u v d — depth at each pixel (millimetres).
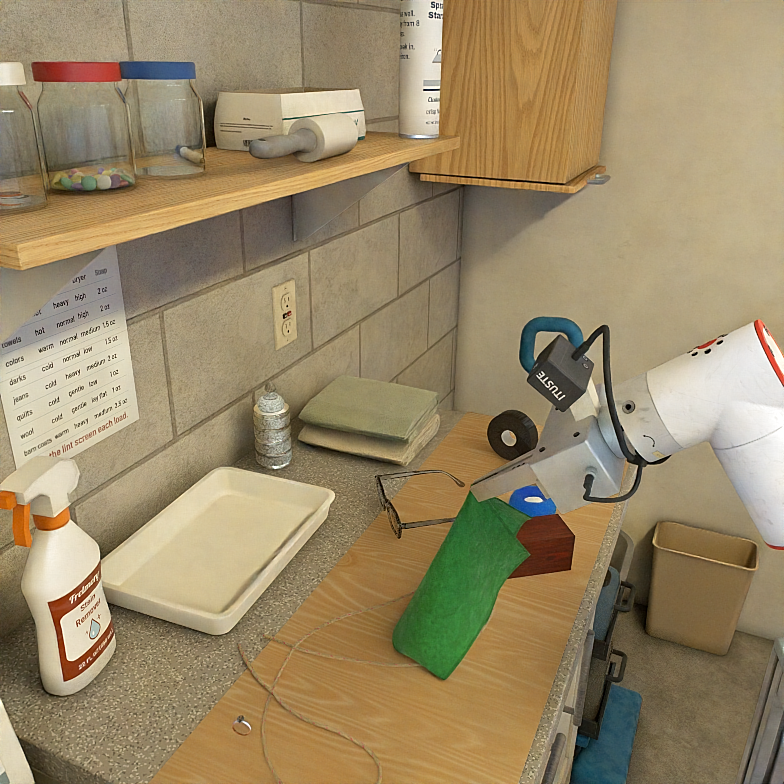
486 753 751
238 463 1282
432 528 1108
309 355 1462
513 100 1578
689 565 2066
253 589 920
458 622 839
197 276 1110
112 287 959
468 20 1558
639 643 2192
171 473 1137
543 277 2101
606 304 2055
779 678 915
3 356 830
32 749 764
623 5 1782
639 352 2065
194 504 1131
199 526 1106
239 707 801
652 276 1979
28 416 875
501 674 847
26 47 789
